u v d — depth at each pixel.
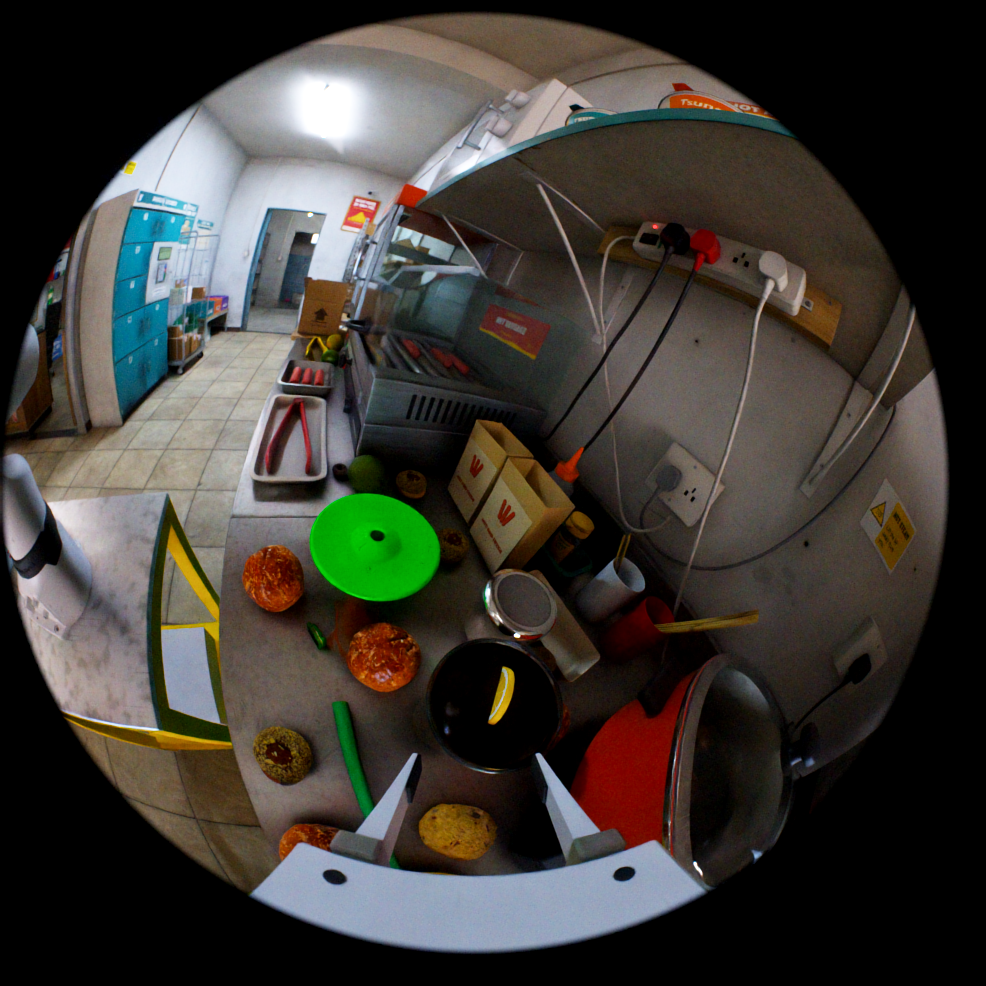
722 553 0.314
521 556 0.380
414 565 0.292
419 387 0.416
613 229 0.290
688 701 0.122
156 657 0.155
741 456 0.294
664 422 0.404
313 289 1.017
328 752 0.150
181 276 1.307
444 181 0.390
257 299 4.629
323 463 0.419
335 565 0.251
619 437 0.481
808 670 0.136
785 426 0.228
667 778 0.075
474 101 0.688
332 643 0.241
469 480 0.459
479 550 0.423
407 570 0.284
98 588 0.122
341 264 3.168
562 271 0.563
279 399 0.523
